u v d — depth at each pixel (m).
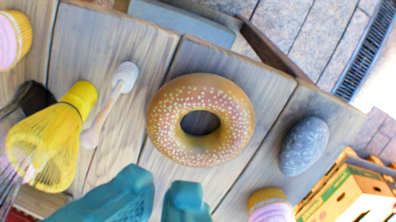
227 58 0.219
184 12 0.658
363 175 1.124
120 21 0.197
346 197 1.055
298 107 0.248
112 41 0.206
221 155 0.232
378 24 0.933
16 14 0.169
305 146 0.229
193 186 0.108
